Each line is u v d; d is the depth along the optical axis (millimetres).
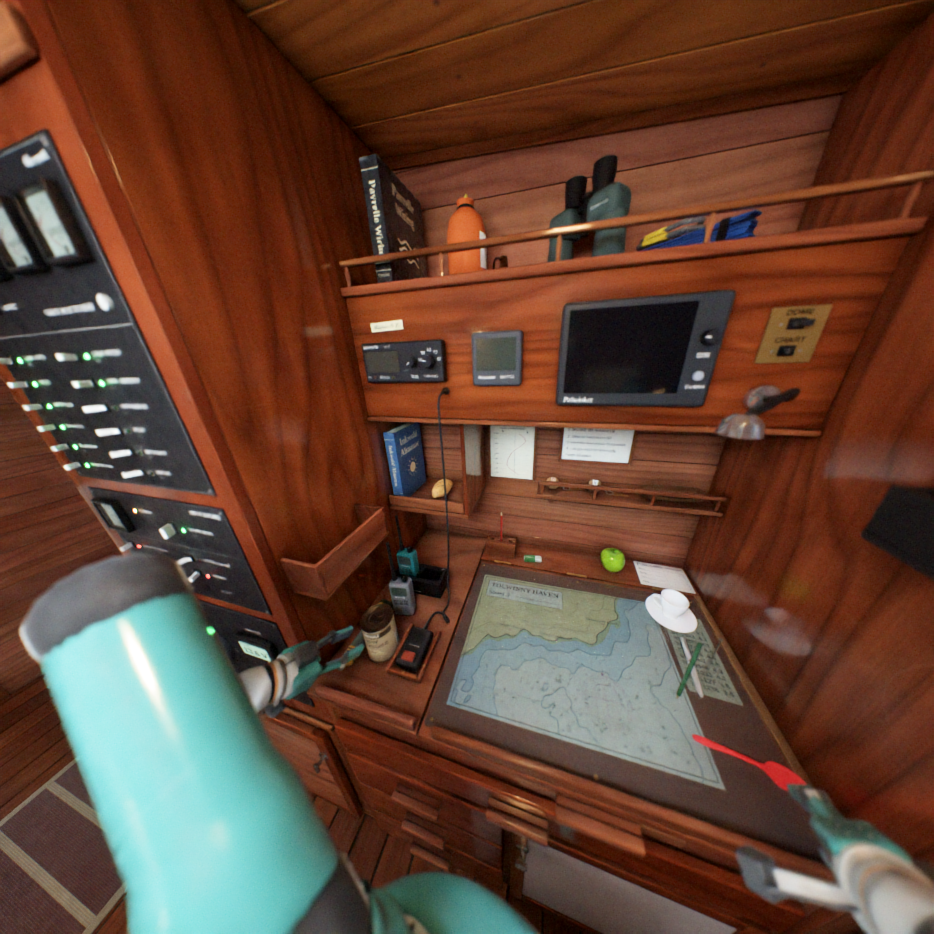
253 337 447
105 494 551
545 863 624
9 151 300
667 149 573
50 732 1225
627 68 476
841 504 441
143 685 210
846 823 261
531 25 416
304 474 560
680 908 525
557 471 914
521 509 1009
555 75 490
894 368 385
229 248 406
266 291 461
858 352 433
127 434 447
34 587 1420
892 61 416
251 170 427
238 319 424
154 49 320
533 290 523
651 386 510
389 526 883
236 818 197
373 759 683
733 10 394
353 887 225
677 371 490
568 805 451
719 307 443
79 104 274
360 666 651
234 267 414
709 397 511
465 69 483
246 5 398
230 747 218
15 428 1338
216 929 171
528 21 412
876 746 374
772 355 462
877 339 408
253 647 609
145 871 176
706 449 767
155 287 335
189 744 206
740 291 445
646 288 476
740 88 508
